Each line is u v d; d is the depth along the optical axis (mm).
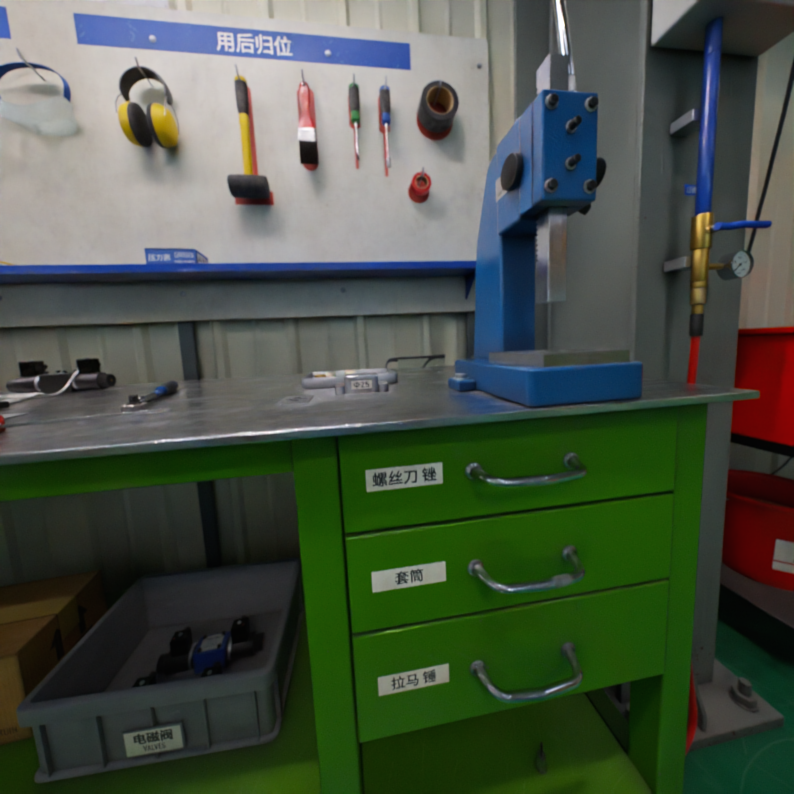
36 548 949
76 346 909
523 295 474
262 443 332
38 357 898
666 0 531
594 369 342
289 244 919
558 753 518
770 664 804
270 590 809
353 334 1023
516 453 366
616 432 383
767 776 604
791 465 1356
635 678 428
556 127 346
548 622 397
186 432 305
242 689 524
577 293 927
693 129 573
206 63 842
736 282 644
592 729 547
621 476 391
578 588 399
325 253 937
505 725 559
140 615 754
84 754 517
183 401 512
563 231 381
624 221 760
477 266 543
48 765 506
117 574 991
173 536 998
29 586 722
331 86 893
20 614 641
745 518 862
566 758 511
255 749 542
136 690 512
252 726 545
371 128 920
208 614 798
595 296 862
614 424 382
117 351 926
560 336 1013
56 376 732
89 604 725
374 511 348
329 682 366
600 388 346
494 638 388
